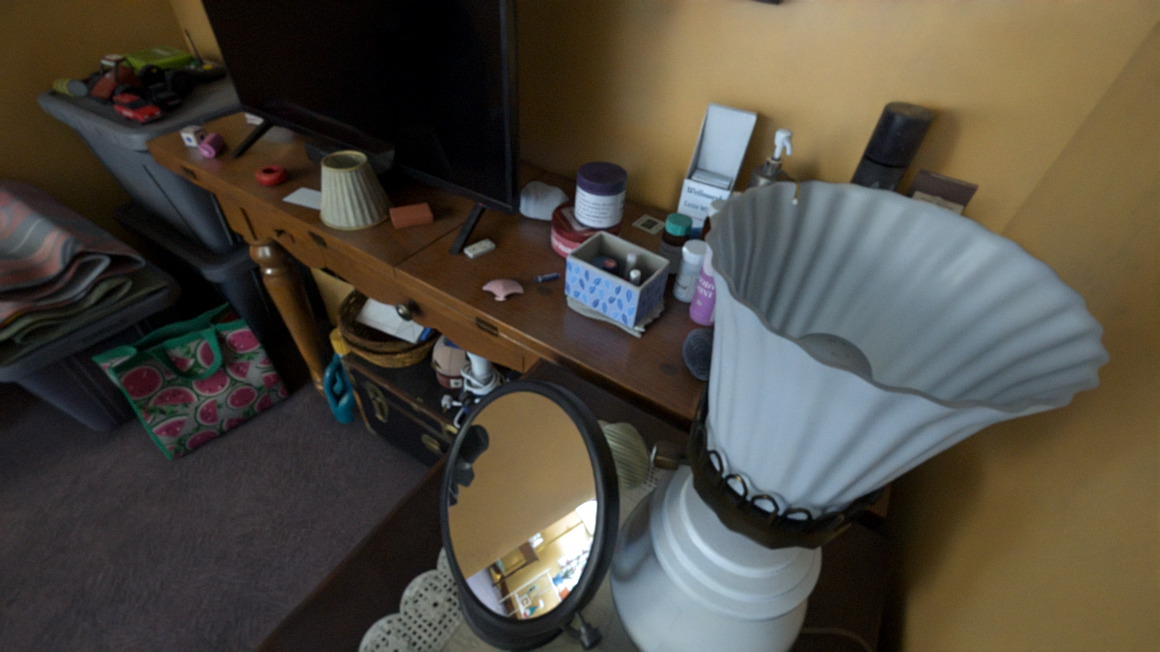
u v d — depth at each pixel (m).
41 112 1.435
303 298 1.300
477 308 0.766
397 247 0.868
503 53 0.692
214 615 1.124
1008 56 0.636
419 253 0.860
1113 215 0.458
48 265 1.166
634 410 0.636
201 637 1.092
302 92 0.966
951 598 0.426
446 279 0.813
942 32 0.657
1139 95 0.518
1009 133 0.677
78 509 1.277
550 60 0.983
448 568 0.483
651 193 1.026
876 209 0.248
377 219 0.914
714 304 0.734
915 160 0.751
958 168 0.728
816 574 0.325
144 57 1.444
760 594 0.303
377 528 0.511
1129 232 0.421
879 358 0.266
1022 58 0.631
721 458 0.251
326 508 1.317
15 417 1.459
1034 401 0.150
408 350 1.230
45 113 1.442
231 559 1.212
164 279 1.386
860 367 0.225
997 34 0.631
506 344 0.772
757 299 0.270
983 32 0.637
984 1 0.621
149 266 1.422
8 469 1.343
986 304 0.220
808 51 0.747
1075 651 0.282
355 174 0.863
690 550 0.318
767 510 0.257
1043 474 0.383
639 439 0.540
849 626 0.468
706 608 0.314
